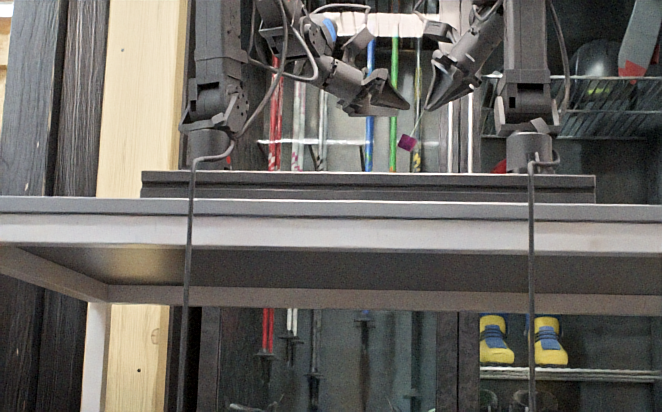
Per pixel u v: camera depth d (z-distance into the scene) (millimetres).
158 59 2480
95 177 2474
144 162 2433
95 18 2551
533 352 1253
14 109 2464
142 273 1978
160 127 2448
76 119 2504
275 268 1853
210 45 1450
